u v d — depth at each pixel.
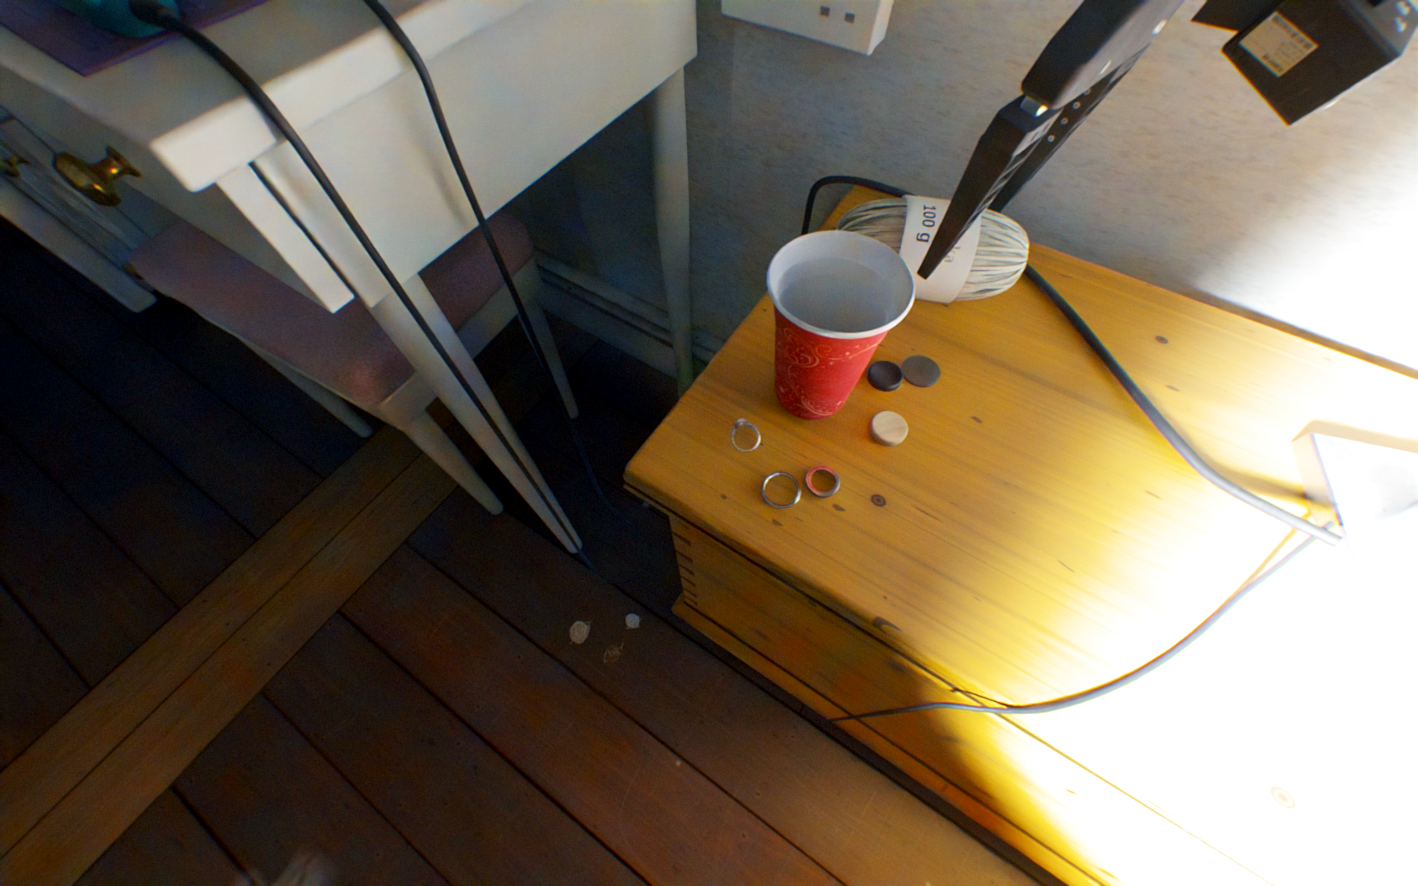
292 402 1.064
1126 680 0.281
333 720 0.777
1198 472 0.342
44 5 0.285
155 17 0.246
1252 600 0.304
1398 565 0.298
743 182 0.643
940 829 0.704
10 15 0.280
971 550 0.321
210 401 1.068
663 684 0.796
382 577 0.882
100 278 1.056
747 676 0.800
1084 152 0.430
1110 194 0.442
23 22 0.275
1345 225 0.377
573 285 1.038
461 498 0.954
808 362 0.304
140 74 0.253
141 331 1.166
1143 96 0.386
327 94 0.268
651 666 0.809
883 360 0.395
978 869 0.682
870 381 0.381
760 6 0.452
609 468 0.981
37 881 0.687
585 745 0.757
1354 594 0.295
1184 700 0.279
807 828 0.706
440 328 0.417
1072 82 0.237
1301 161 0.365
